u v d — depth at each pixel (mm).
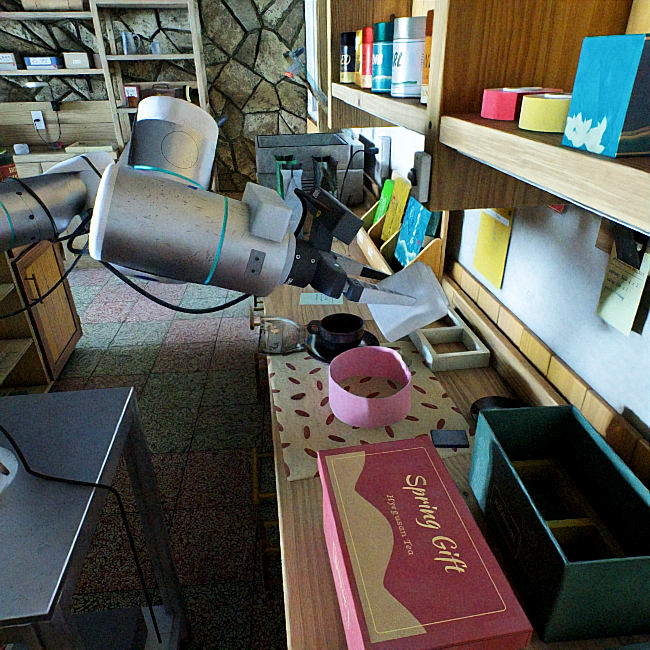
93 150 3479
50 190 830
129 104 3449
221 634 1402
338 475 539
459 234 1148
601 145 345
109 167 479
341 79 1303
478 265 1049
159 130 572
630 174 306
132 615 1198
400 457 561
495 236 965
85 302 3338
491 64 585
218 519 1750
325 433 786
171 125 574
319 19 3045
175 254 495
